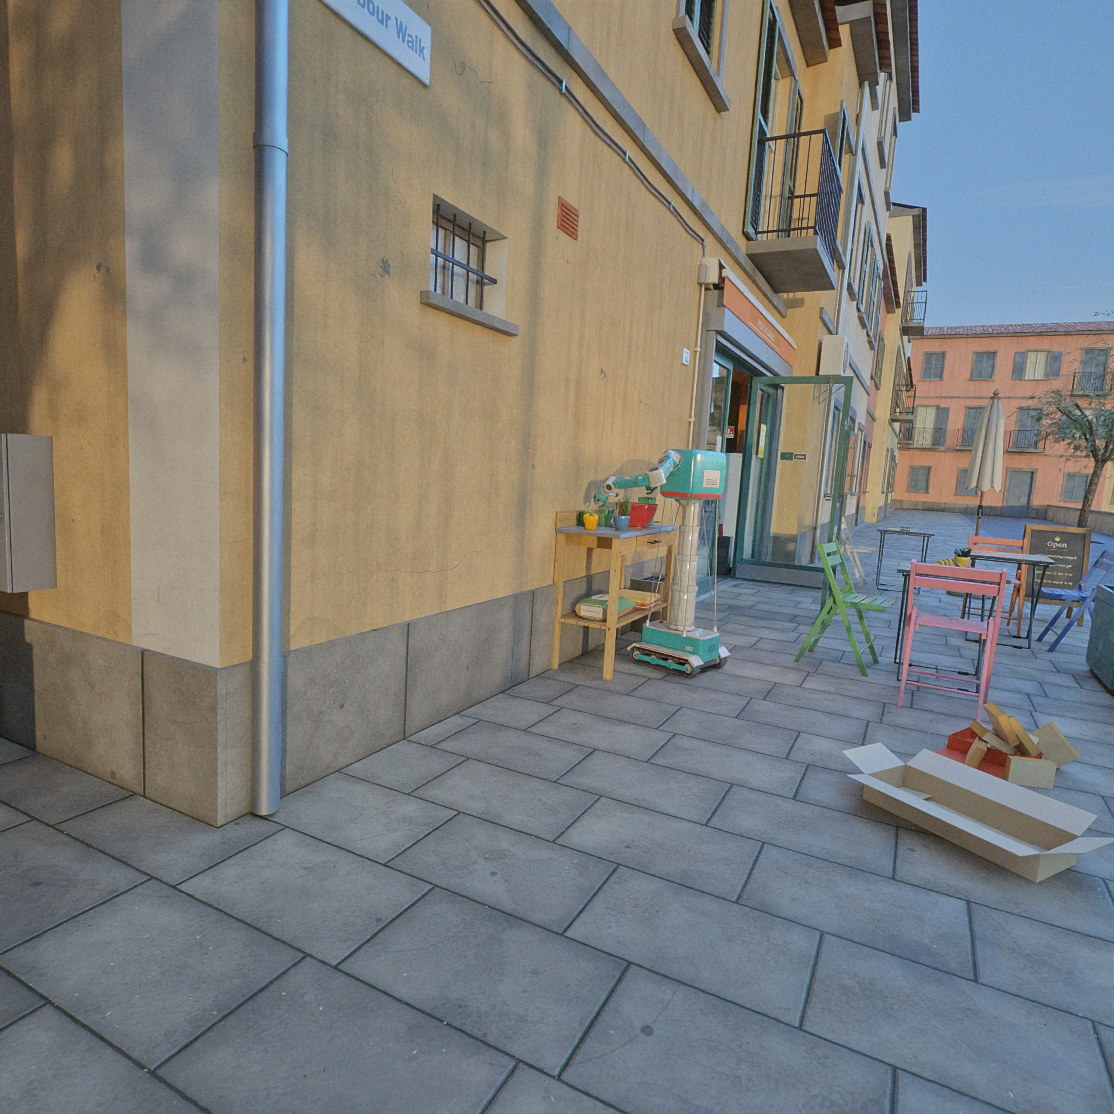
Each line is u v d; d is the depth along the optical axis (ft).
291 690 8.202
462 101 9.904
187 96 6.905
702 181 19.324
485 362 11.115
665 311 17.919
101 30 7.416
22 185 8.314
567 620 13.930
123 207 7.498
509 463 12.086
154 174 7.226
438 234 10.042
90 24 7.490
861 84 32.663
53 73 7.857
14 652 9.117
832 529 19.967
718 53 19.253
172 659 7.628
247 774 7.776
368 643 9.285
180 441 7.397
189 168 6.980
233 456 7.287
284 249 7.102
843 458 19.781
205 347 7.096
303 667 8.327
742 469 27.978
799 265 25.019
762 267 25.514
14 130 8.294
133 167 7.368
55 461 8.490
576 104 12.746
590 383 14.539
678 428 19.862
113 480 7.990
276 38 6.754
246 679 7.623
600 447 15.331
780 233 27.933
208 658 7.490
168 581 7.690
